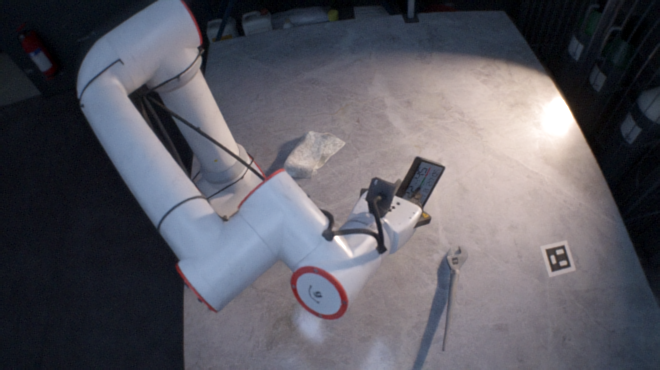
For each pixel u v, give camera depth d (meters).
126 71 0.543
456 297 0.914
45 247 2.102
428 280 0.945
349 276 0.459
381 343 0.873
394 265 0.974
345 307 0.451
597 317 0.830
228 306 0.947
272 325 0.915
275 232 0.460
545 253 0.946
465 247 0.981
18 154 2.600
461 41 1.414
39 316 1.846
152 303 1.881
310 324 0.911
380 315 0.909
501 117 1.200
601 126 2.085
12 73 3.306
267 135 1.229
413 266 0.968
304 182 1.125
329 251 0.467
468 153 1.135
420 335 0.874
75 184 2.355
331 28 1.504
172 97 0.659
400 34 1.454
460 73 1.317
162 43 0.563
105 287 1.939
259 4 2.687
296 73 1.372
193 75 0.647
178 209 0.455
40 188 2.373
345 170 1.136
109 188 2.306
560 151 1.113
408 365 0.838
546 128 1.165
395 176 1.112
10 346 1.753
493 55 1.363
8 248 2.116
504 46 1.391
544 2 2.400
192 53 0.626
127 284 1.944
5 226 2.218
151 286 1.933
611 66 1.613
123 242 2.087
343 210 1.068
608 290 0.863
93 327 1.810
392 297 0.931
